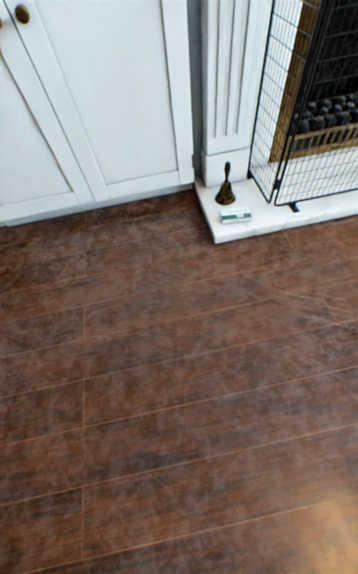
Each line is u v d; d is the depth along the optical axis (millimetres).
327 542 507
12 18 595
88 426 660
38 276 945
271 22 688
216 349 735
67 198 995
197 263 906
